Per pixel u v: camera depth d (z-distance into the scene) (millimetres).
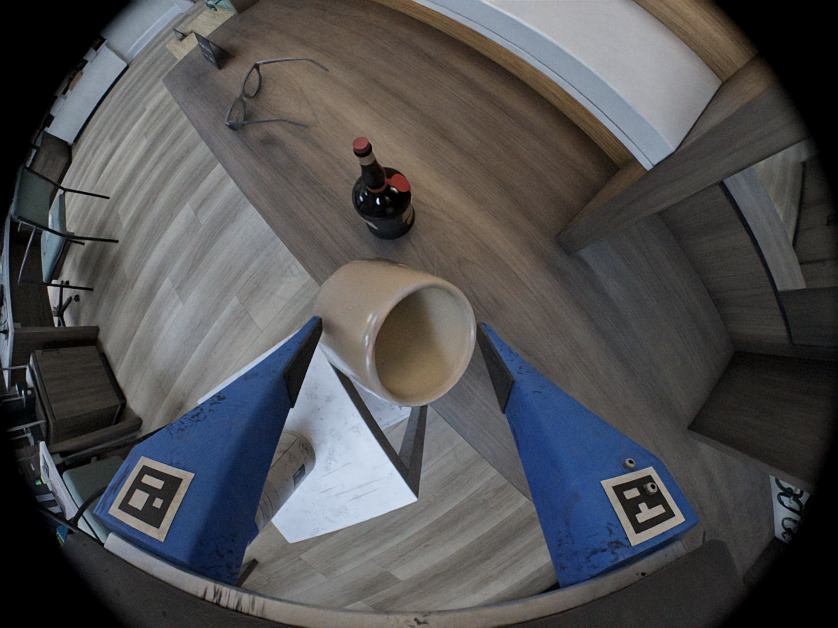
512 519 1142
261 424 71
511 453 355
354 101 364
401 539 1164
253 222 1194
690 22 95
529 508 1139
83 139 1321
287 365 95
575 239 309
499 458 355
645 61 122
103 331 1256
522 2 126
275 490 315
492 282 356
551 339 353
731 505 329
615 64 124
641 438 345
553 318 353
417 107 360
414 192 360
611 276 349
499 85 355
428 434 1159
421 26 360
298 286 1183
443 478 1156
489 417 356
